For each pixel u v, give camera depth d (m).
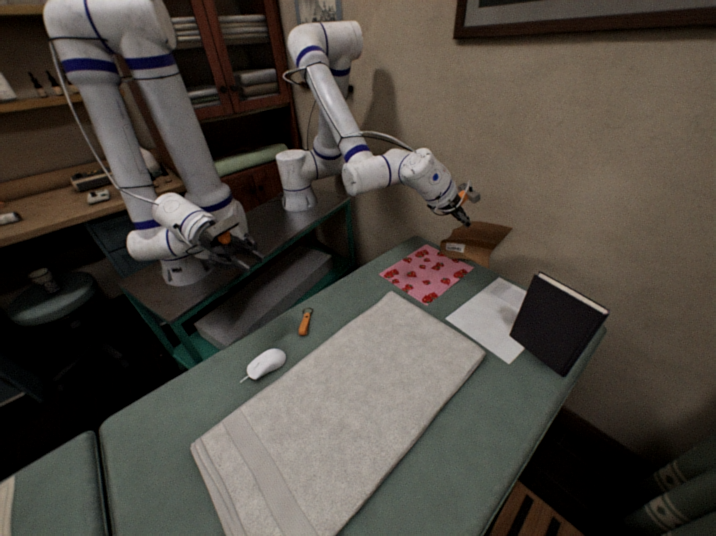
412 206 1.442
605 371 1.068
